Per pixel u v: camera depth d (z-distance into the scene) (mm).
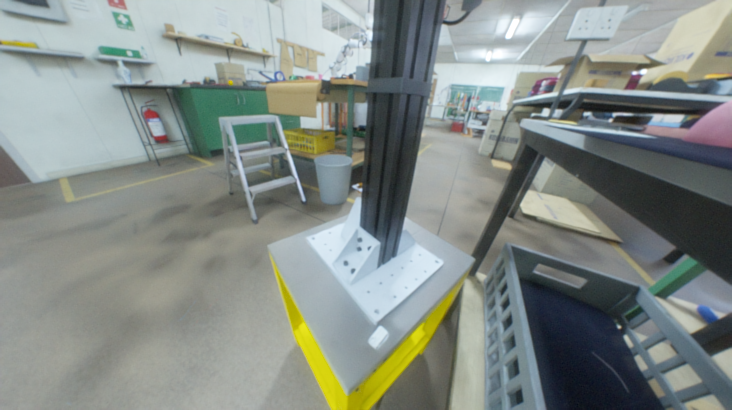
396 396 533
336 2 4149
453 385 360
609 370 302
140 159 2209
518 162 422
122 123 1995
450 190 1903
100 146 1899
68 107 1648
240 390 522
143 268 868
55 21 1454
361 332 268
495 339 416
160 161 2279
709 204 84
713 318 477
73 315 650
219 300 764
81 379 500
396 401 523
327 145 2062
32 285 736
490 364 372
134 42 1886
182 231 1131
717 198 75
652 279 957
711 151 95
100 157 1921
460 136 5424
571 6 3559
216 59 2595
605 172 158
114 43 1772
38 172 1600
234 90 2445
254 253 1016
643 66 1141
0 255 857
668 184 105
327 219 1343
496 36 5592
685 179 89
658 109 1283
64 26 1499
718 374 239
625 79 1125
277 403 504
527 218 1494
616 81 1149
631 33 4265
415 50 205
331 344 251
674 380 357
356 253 386
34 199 1346
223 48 2624
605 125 290
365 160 298
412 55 208
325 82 1356
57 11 1416
